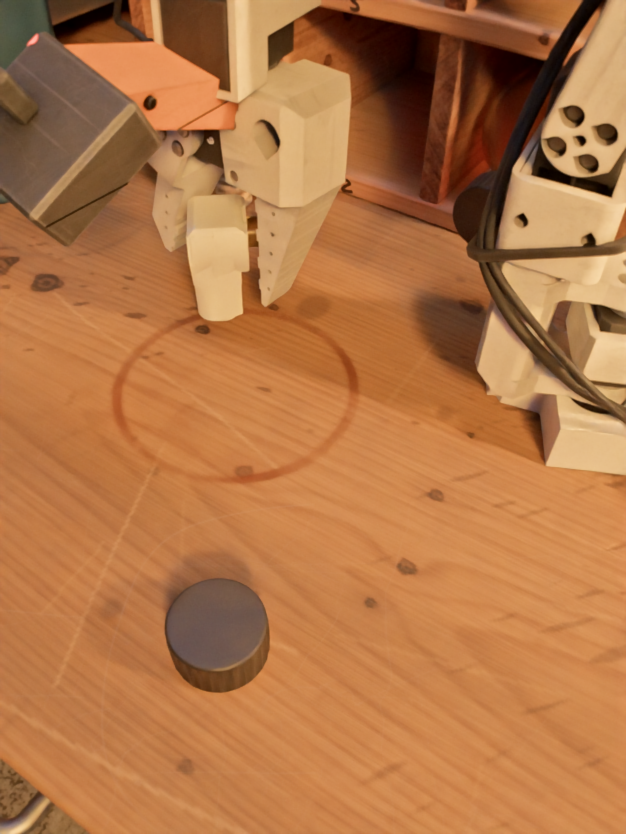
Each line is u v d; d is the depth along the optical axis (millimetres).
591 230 197
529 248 210
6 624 223
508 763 197
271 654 219
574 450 261
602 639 223
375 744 201
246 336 317
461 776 194
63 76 182
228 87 213
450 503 258
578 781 193
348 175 390
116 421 282
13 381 296
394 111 448
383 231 375
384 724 204
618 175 195
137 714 205
